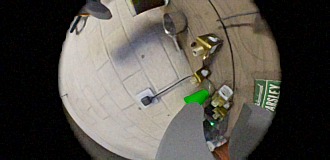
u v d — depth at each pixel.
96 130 0.200
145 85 0.251
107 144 0.245
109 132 0.238
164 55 0.247
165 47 0.241
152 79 0.254
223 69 0.115
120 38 0.186
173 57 0.257
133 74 0.231
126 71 0.221
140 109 0.265
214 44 0.075
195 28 0.127
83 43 0.113
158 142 0.356
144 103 0.227
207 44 0.078
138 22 0.190
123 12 0.154
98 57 0.168
